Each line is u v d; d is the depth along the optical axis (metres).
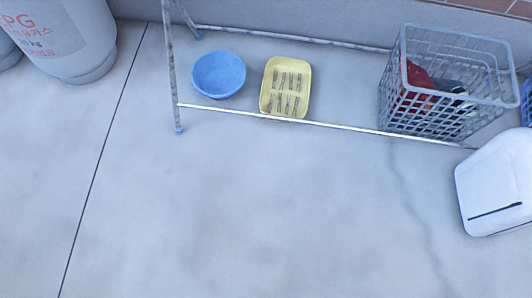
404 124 1.108
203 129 1.188
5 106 1.218
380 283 1.009
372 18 1.174
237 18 1.279
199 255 1.036
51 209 1.079
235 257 1.036
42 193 1.098
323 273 1.020
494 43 1.166
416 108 1.001
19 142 1.165
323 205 1.096
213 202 1.097
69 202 1.089
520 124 1.211
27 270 1.007
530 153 0.774
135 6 1.285
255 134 1.183
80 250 1.034
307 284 1.008
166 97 1.233
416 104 1.070
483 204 0.944
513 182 0.824
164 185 1.115
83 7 0.981
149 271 1.016
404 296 0.994
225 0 1.204
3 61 1.241
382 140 1.180
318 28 1.263
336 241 1.055
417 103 1.069
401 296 0.994
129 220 1.072
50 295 0.982
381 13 1.146
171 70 1.004
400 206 1.096
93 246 1.039
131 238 1.051
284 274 1.019
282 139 1.177
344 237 1.060
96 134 1.178
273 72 1.271
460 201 1.071
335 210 1.091
